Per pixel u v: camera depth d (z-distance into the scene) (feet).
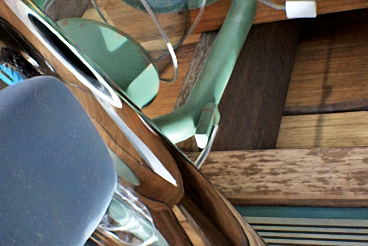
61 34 0.388
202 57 1.690
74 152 0.263
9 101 0.238
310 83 2.115
